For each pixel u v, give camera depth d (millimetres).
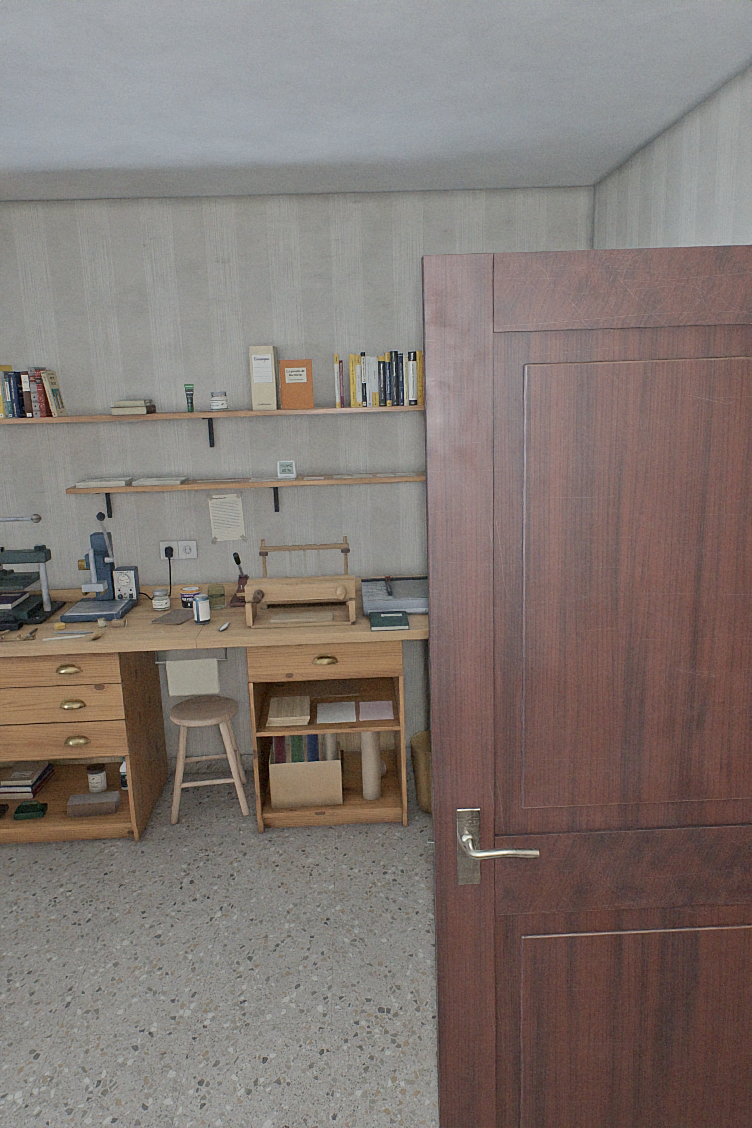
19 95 2295
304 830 3593
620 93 2438
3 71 2119
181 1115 2225
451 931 1600
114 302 3686
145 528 3901
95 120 2527
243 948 2862
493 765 1531
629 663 1502
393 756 4058
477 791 1541
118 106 2407
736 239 2360
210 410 3798
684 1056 1683
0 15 1803
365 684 3962
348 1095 2267
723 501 1446
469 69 2202
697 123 2588
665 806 1571
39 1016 2590
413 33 1960
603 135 2867
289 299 3708
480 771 1533
